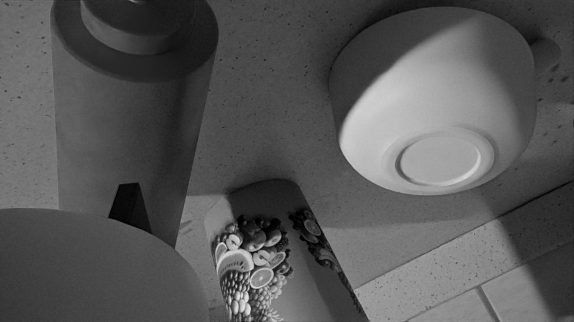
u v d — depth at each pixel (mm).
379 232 572
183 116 263
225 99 356
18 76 295
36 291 115
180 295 131
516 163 556
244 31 321
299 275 400
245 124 380
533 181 600
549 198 629
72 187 298
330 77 367
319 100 387
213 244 435
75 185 295
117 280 123
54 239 126
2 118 312
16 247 123
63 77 250
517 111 328
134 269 127
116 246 130
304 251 411
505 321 612
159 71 240
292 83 366
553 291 607
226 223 427
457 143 334
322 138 421
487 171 349
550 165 584
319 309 389
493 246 631
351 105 337
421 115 322
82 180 289
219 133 378
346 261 598
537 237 621
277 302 392
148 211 305
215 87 346
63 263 122
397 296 644
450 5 361
